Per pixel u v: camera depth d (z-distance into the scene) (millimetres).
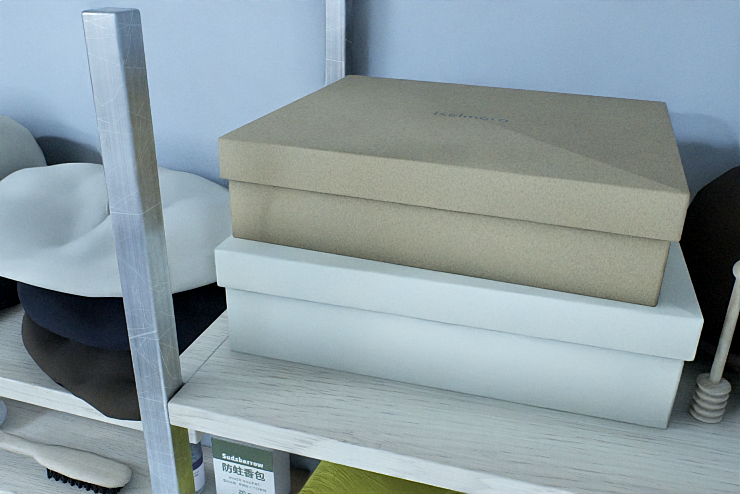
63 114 842
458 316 426
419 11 668
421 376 456
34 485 918
